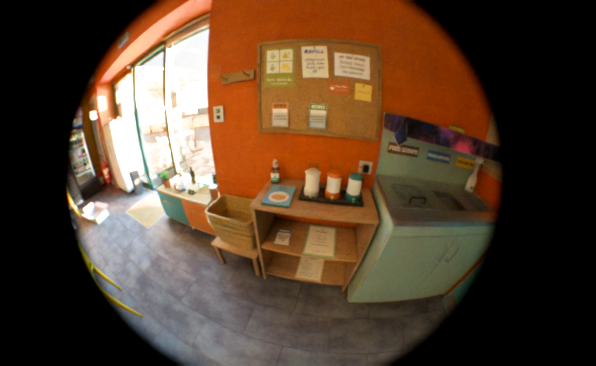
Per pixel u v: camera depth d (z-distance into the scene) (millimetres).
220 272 1273
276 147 1110
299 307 994
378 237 746
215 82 1011
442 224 502
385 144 883
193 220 1645
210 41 868
